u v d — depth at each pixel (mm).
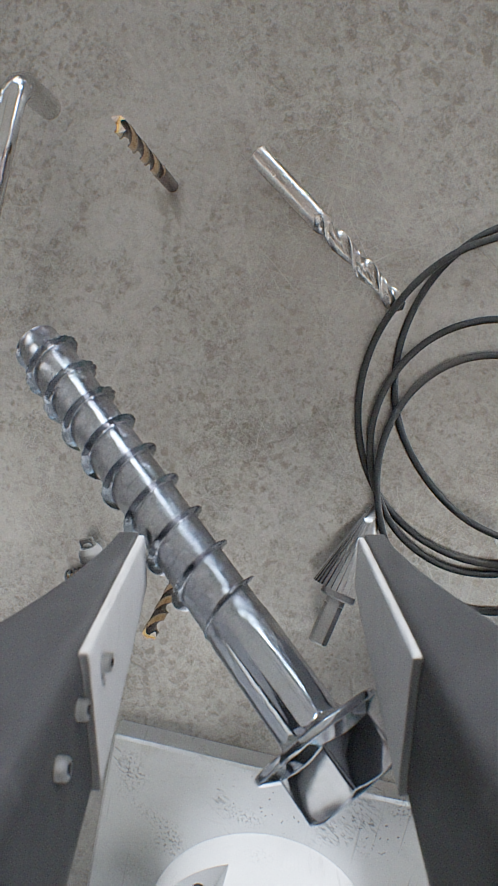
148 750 368
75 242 340
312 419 345
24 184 337
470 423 338
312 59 314
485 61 308
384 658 95
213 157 326
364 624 112
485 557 349
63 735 72
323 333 337
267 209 328
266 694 106
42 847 64
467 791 61
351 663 367
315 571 359
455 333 331
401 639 84
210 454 353
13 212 340
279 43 314
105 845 382
